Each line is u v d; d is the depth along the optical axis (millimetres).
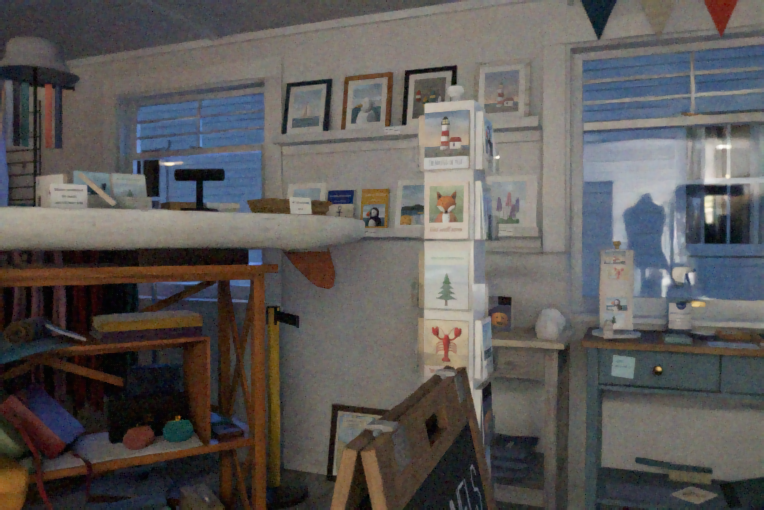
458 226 1535
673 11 2516
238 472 2320
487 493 1244
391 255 3012
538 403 2770
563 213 2696
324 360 3157
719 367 2164
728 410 2490
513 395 2810
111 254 2551
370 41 3028
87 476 1839
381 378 3045
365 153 3050
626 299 2364
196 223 1947
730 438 2489
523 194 2752
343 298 3111
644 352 2254
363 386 3081
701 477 2433
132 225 1841
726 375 2141
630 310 2364
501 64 2779
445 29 2889
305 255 2423
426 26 2922
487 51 2819
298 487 2896
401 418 916
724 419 2496
